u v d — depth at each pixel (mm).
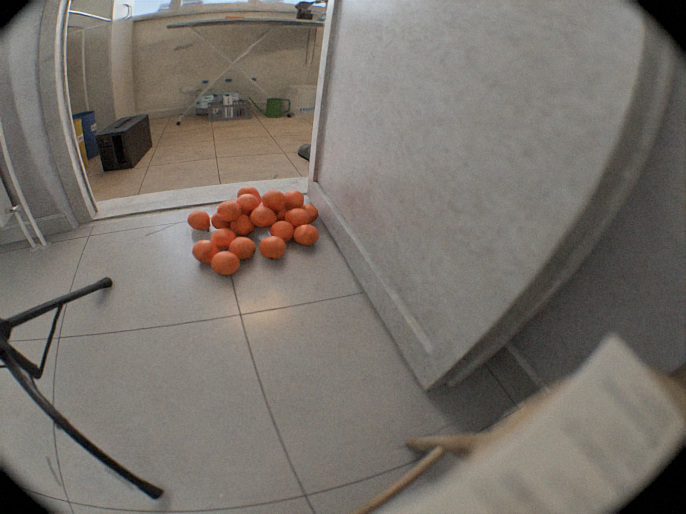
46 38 393
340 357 601
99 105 1385
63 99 595
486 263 377
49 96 539
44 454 277
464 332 412
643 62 113
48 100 546
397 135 520
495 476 86
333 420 483
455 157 396
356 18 539
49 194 725
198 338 597
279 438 443
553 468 84
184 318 634
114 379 476
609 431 94
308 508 334
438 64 369
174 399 473
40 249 740
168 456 374
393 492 264
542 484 78
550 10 172
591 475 74
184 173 1233
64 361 473
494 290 350
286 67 2189
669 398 99
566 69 198
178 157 1385
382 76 515
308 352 604
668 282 253
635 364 130
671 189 232
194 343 585
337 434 460
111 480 296
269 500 339
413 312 570
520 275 308
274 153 1486
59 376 440
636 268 305
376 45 502
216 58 1936
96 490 264
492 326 359
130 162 1230
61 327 540
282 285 754
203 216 871
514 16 218
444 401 525
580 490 68
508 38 243
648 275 285
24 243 749
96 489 266
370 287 709
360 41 554
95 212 920
